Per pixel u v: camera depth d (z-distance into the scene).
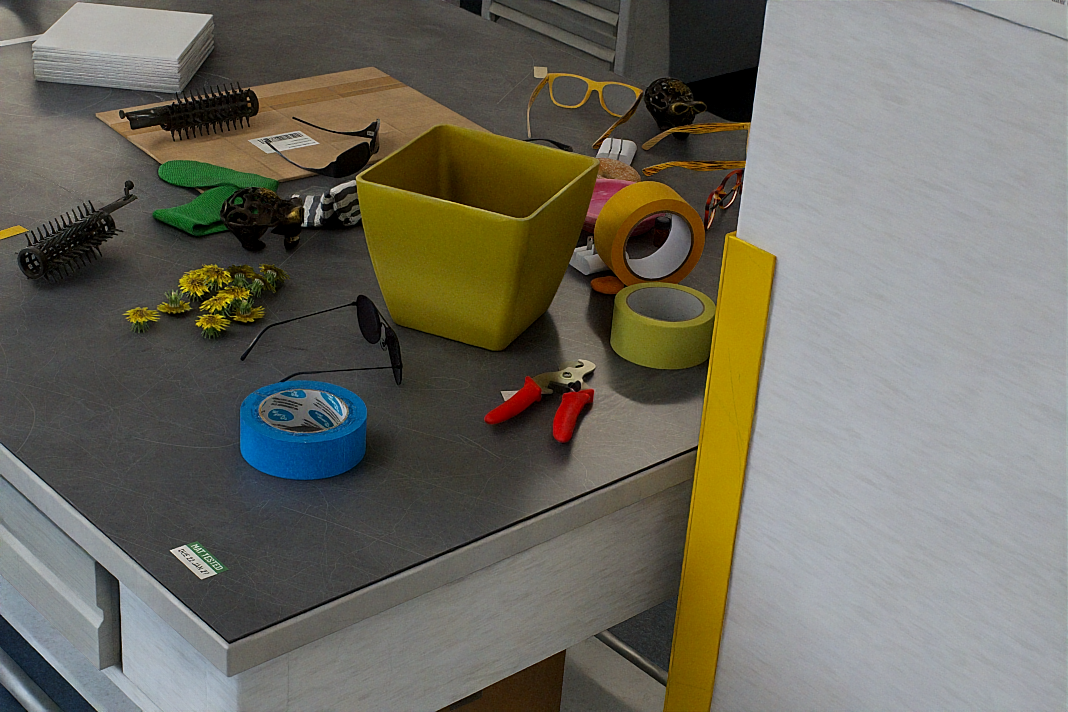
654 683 2.513
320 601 1.495
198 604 1.479
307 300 1.971
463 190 2.010
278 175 2.254
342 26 2.792
